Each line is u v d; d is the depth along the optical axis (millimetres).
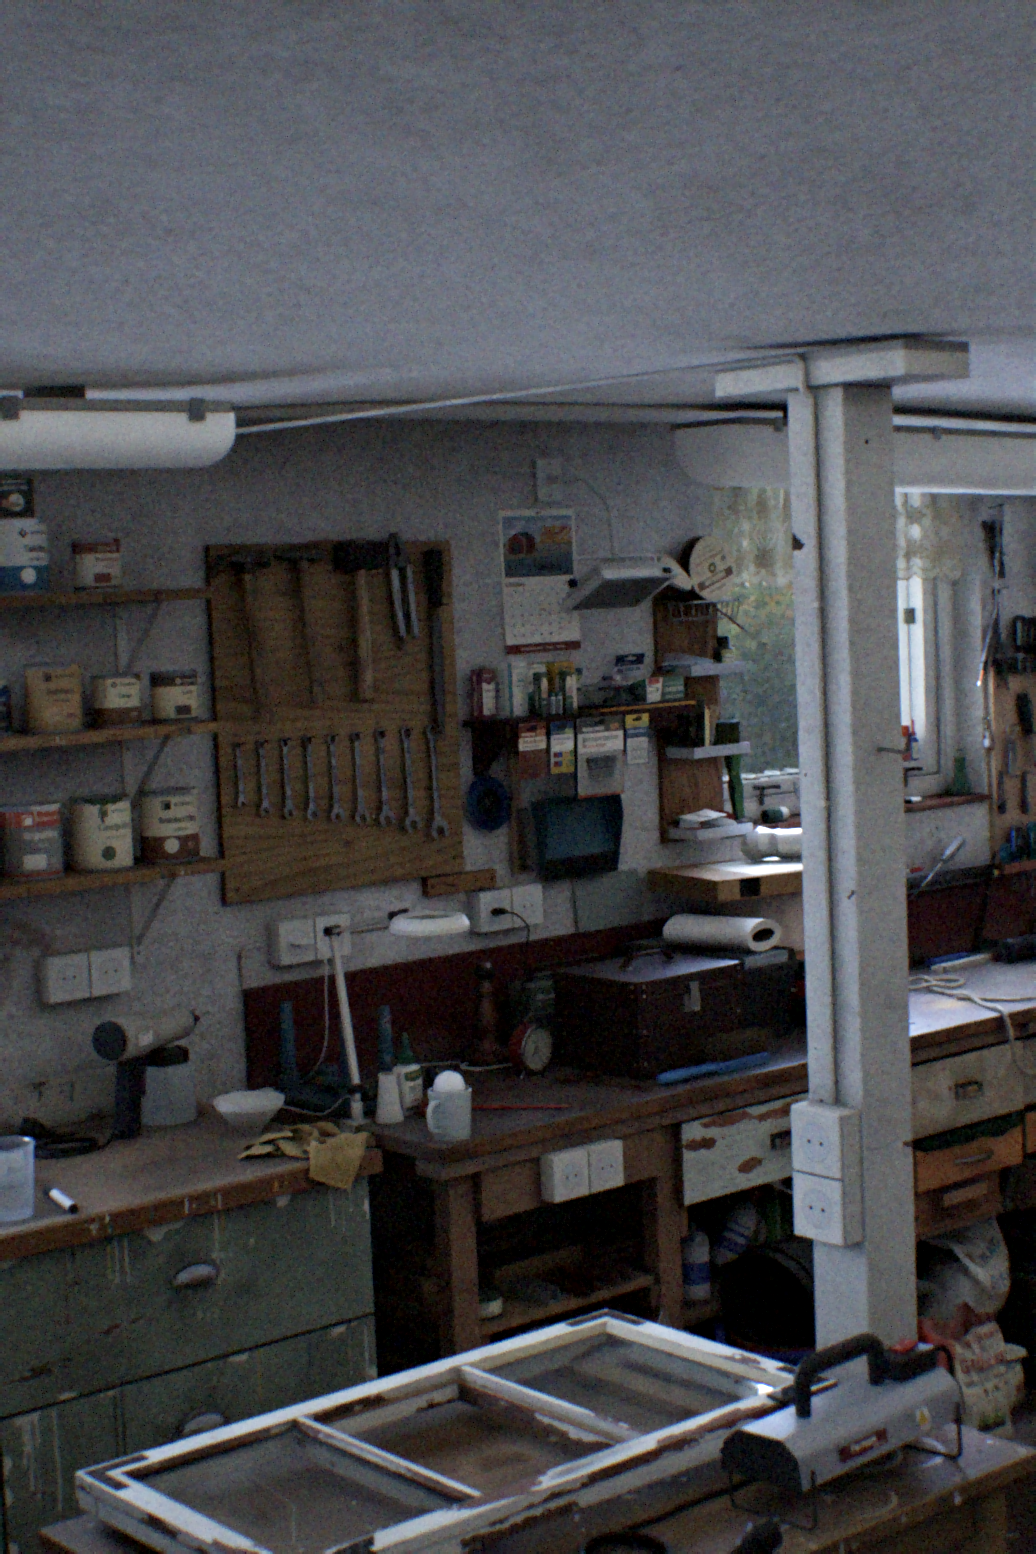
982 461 5094
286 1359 3887
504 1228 4694
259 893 4493
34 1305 3579
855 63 1257
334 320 2378
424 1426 2926
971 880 5817
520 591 4916
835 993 2978
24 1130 4120
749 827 5234
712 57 1229
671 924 4953
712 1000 4664
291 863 4539
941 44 1218
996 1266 5211
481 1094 4476
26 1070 4210
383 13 1106
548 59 1219
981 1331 4887
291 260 1928
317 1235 3919
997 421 5357
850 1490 2664
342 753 4608
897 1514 2594
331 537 4602
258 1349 3850
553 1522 2609
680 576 5065
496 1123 4231
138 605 4327
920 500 5792
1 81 1215
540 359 3083
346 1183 3890
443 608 4758
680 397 4434
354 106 1319
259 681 4396
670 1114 4426
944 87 1329
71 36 1124
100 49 1153
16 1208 3671
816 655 2944
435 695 4734
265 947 4535
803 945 5115
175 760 4390
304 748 4549
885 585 2949
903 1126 3009
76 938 4267
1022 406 4983
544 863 4934
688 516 5226
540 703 4813
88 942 4283
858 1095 2962
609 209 1728
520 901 4895
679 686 5060
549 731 4799
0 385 2940
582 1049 4657
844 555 2906
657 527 5166
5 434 2917
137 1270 3695
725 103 1352
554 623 4980
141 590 4088
